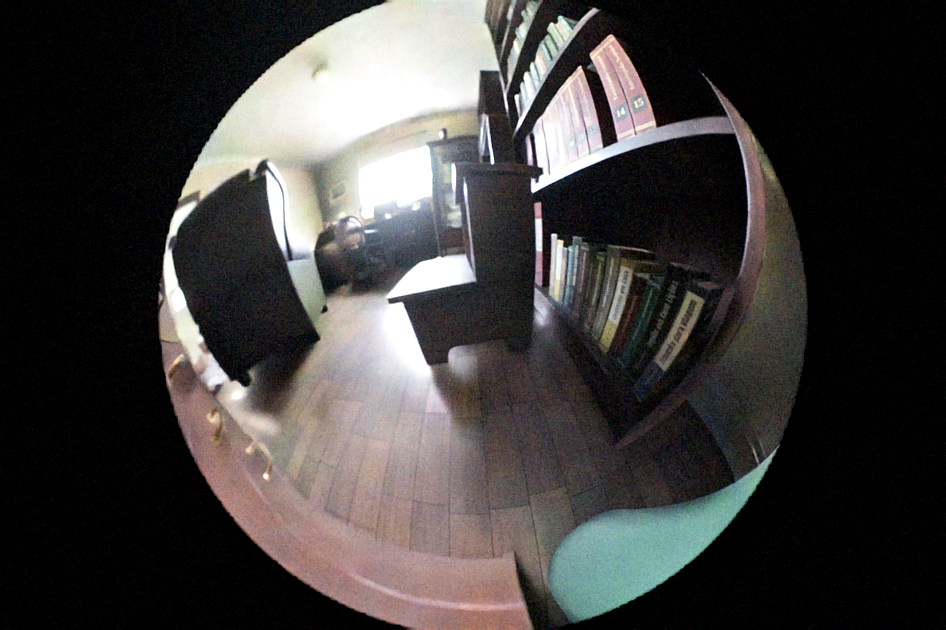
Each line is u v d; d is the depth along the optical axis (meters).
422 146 1.521
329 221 1.860
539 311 0.677
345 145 1.120
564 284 0.465
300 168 0.873
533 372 0.408
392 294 0.330
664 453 0.109
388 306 0.908
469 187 0.263
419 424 0.294
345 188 1.627
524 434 0.262
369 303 1.008
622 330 0.238
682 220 0.158
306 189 1.204
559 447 0.221
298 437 0.170
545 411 0.301
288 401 0.255
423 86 0.586
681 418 0.142
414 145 1.489
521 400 0.338
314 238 1.720
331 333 0.677
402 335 0.619
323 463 0.147
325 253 1.750
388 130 1.233
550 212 0.508
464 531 0.098
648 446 0.144
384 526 0.079
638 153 0.086
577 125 0.162
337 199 1.688
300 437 0.173
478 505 0.142
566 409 0.293
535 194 0.508
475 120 1.351
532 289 0.400
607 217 0.446
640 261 0.214
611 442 0.190
